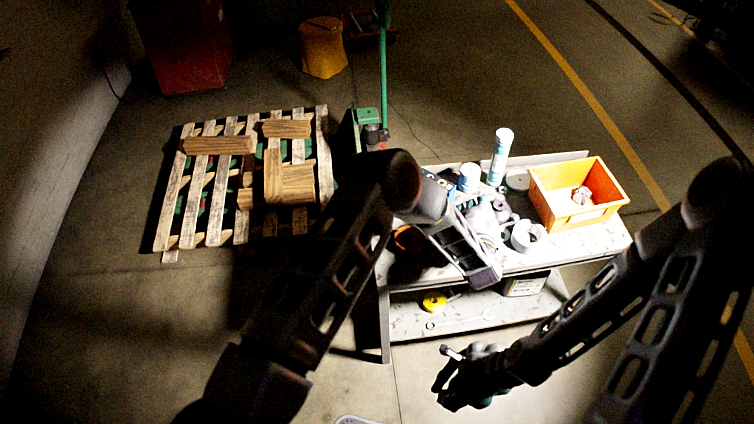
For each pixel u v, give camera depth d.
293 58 3.568
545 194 1.293
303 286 0.554
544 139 2.783
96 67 2.890
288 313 0.506
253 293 2.046
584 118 2.941
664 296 0.414
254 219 2.349
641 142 2.759
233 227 2.332
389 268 1.278
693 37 4.010
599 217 1.329
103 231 2.315
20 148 1.998
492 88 3.194
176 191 2.354
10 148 1.908
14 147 1.944
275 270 2.138
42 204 2.178
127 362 1.765
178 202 2.364
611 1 4.546
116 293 2.025
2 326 1.673
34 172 2.122
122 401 1.630
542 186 1.317
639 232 0.557
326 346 0.536
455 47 3.636
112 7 3.120
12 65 1.916
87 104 2.768
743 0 3.456
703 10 4.363
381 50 2.029
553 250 1.301
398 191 0.658
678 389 0.354
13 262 1.851
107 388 1.665
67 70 2.501
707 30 4.074
